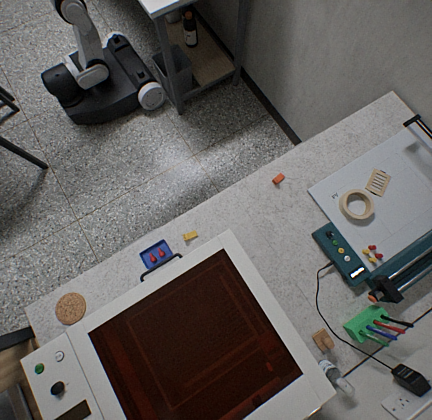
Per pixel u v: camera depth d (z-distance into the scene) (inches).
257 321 25.39
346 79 40.69
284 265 28.47
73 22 46.03
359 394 22.78
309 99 50.92
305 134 58.54
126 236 59.25
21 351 26.88
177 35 66.24
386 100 34.11
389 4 29.85
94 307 27.29
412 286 27.91
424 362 21.85
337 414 22.18
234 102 68.76
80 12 45.03
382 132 32.85
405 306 27.37
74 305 27.15
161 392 23.21
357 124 33.15
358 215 28.43
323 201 29.84
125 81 62.51
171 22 66.72
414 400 18.91
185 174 63.30
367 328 24.89
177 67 64.90
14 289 56.15
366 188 30.13
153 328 24.60
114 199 61.58
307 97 51.12
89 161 64.17
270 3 46.21
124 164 63.97
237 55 59.55
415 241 28.47
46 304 27.36
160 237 29.26
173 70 52.42
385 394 21.19
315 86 47.53
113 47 63.40
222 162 64.16
